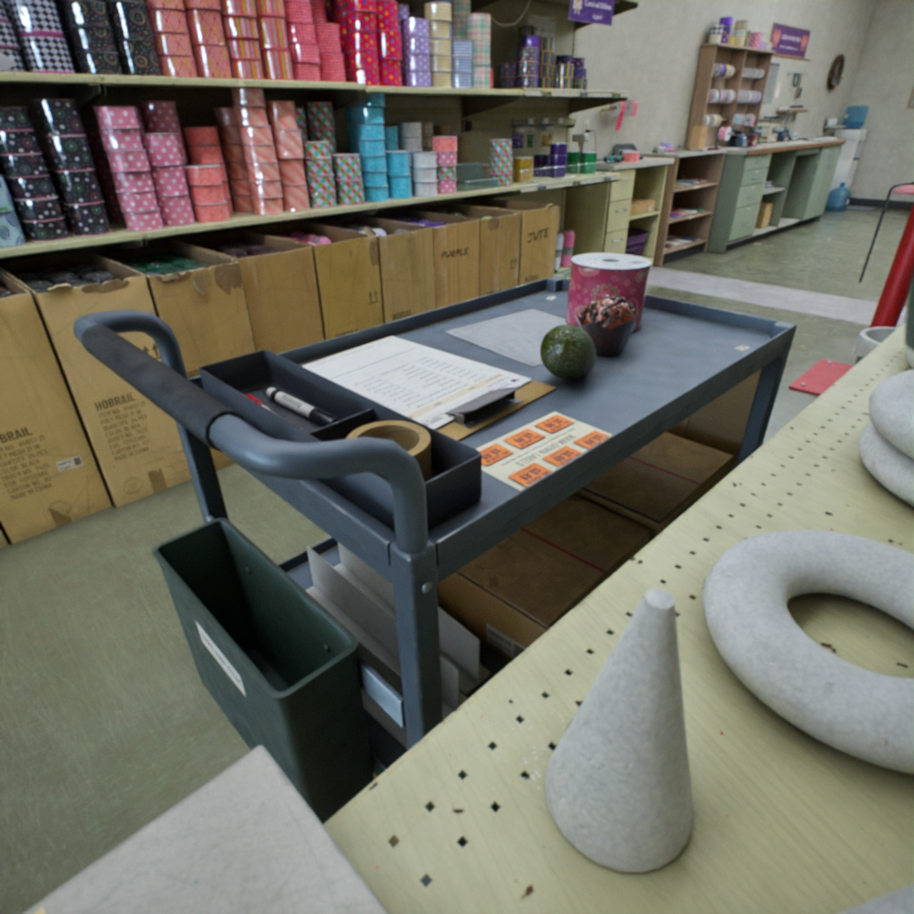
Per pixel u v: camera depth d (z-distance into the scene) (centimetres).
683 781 28.4
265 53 227.5
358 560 94.1
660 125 521.2
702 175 553.1
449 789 32.8
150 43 199.6
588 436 65.0
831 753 34.3
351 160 264.5
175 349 70.6
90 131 219.6
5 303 167.1
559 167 375.1
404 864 29.5
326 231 269.4
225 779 29.4
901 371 84.5
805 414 72.9
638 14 448.5
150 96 239.0
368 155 274.3
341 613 90.0
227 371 74.4
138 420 202.3
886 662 39.9
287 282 224.0
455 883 28.8
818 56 698.1
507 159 328.7
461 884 28.7
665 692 25.8
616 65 451.7
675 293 447.3
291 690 52.9
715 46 512.2
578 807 29.4
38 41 179.5
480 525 48.9
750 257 555.2
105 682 143.4
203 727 132.4
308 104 260.0
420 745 35.1
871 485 58.8
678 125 541.3
